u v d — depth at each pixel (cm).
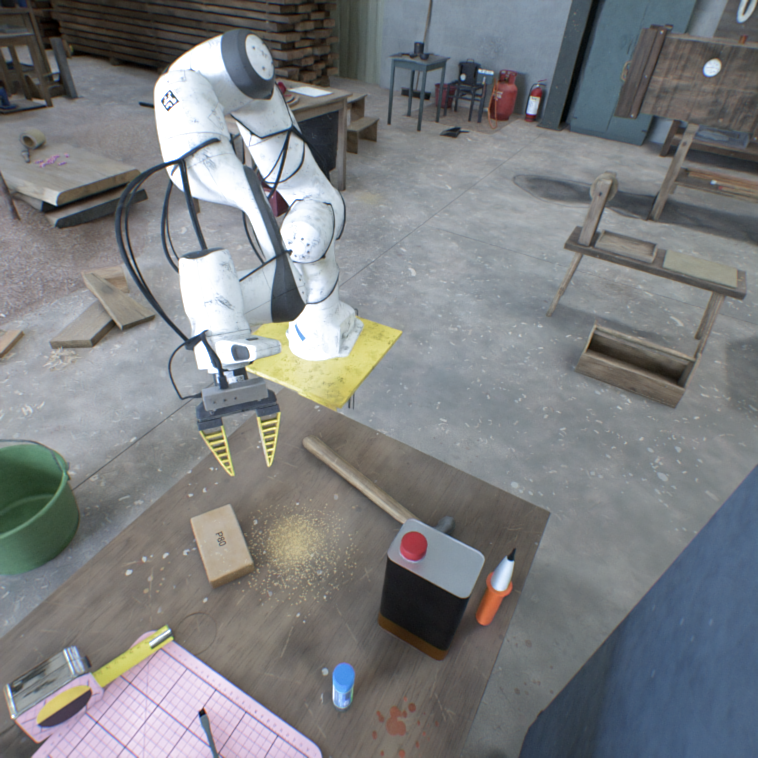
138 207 380.2
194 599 73.7
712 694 48.0
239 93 83.3
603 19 556.0
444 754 61.1
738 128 366.1
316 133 436.3
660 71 371.4
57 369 235.1
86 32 779.3
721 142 552.6
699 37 371.1
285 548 80.7
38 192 312.9
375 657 69.1
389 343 133.2
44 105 571.9
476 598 76.4
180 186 80.3
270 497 88.1
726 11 532.8
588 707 85.4
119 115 567.2
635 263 259.0
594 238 278.0
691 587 63.8
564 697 104.8
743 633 47.2
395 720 63.4
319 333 122.2
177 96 75.7
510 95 635.7
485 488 92.5
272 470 92.7
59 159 351.4
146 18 703.9
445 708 64.9
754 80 347.8
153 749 59.4
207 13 650.8
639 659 71.2
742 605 49.5
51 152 361.3
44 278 288.3
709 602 56.9
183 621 71.2
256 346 71.6
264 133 94.1
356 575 78.1
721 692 46.6
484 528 86.0
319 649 69.5
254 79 81.3
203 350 73.7
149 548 79.3
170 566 77.3
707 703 48.2
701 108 370.8
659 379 256.7
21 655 66.5
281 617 72.5
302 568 78.4
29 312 269.4
